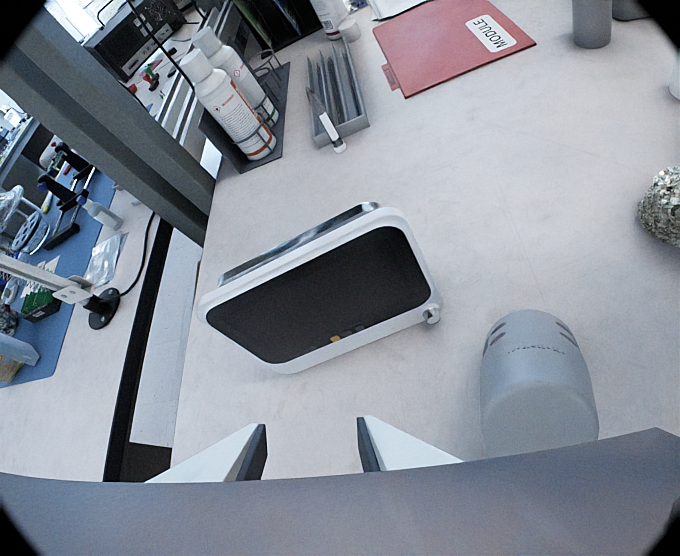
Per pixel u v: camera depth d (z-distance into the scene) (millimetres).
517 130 452
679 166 294
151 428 1547
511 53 523
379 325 378
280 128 683
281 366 406
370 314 353
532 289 355
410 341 384
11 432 635
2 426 662
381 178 513
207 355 497
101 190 947
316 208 541
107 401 544
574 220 367
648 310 299
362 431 86
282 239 541
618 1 434
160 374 1675
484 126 478
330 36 772
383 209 274
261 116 629
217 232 618
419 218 453
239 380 454
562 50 484
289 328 348
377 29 715
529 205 398
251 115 602
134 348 592
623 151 376
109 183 943
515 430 199
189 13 1571
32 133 2496
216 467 65
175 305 1859
